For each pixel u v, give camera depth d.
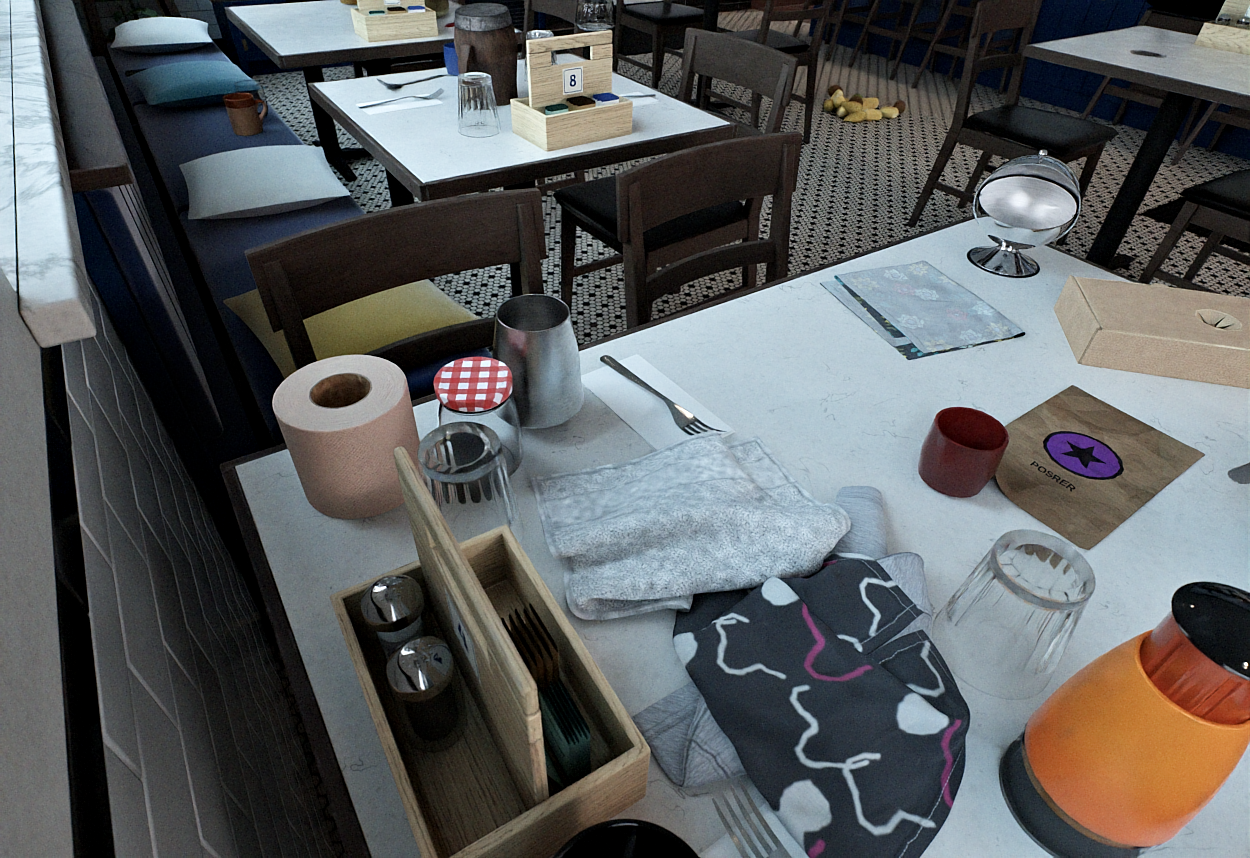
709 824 0.428
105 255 0.840
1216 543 0.618
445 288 2.407
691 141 1.444
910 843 0.422
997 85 4.615
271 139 2.126
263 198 1.648
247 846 0.499
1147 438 0.725
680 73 4.689
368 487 0.589
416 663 0.406
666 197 1.177
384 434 0.570
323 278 0.926
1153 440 0.722
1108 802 0.373
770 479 0.657
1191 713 0.337
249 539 0.587
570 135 1.331
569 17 2.434
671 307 2.359
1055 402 0.766
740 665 0.475
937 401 0.764
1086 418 0.747
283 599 0.542
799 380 0.786
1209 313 0.834
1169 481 0.675
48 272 0.503
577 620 0.537
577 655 0.447
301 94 4.055
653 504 0.588
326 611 0.535
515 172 1.263
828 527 0.571
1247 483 0.676
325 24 2.084
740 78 1.871
